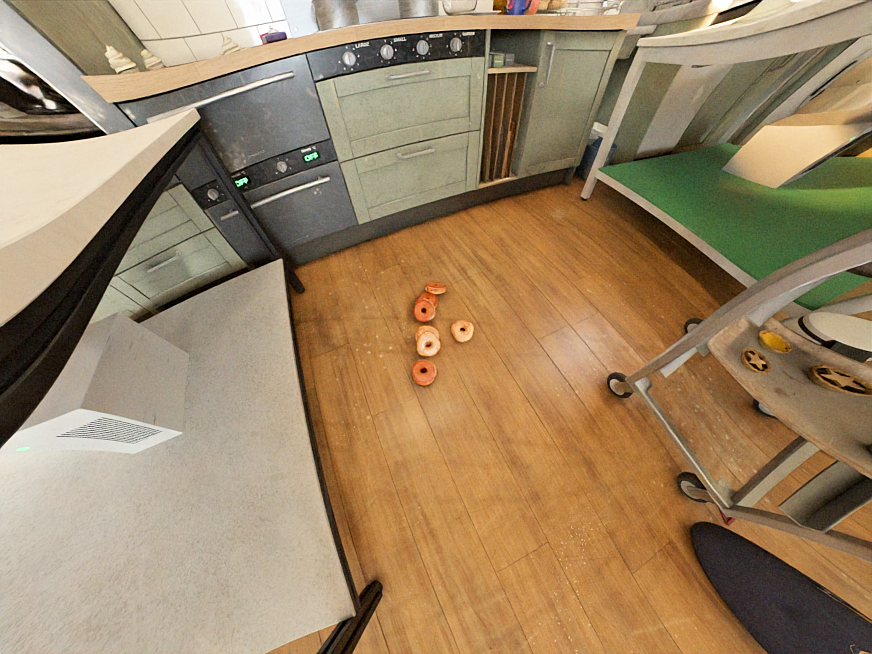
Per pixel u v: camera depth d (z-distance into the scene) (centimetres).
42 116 67.4
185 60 77.9
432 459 76.8
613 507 63.9
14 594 44.7
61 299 17.7
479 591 56.7
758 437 67.2
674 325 94.8
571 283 111.0
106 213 23.3
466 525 66.1
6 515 52.8
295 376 70.4
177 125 43.6
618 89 140.5
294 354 75.5
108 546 47.1
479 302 108.7
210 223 89.1
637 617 48.9
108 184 24.5
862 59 142.7
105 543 47.5
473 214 144.4
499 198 151.6
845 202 100.7
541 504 67.1
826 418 36.8
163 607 41.0
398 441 80.5
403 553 63.2
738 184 118.9
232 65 55.0
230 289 93.2
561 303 105.3
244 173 82.1
